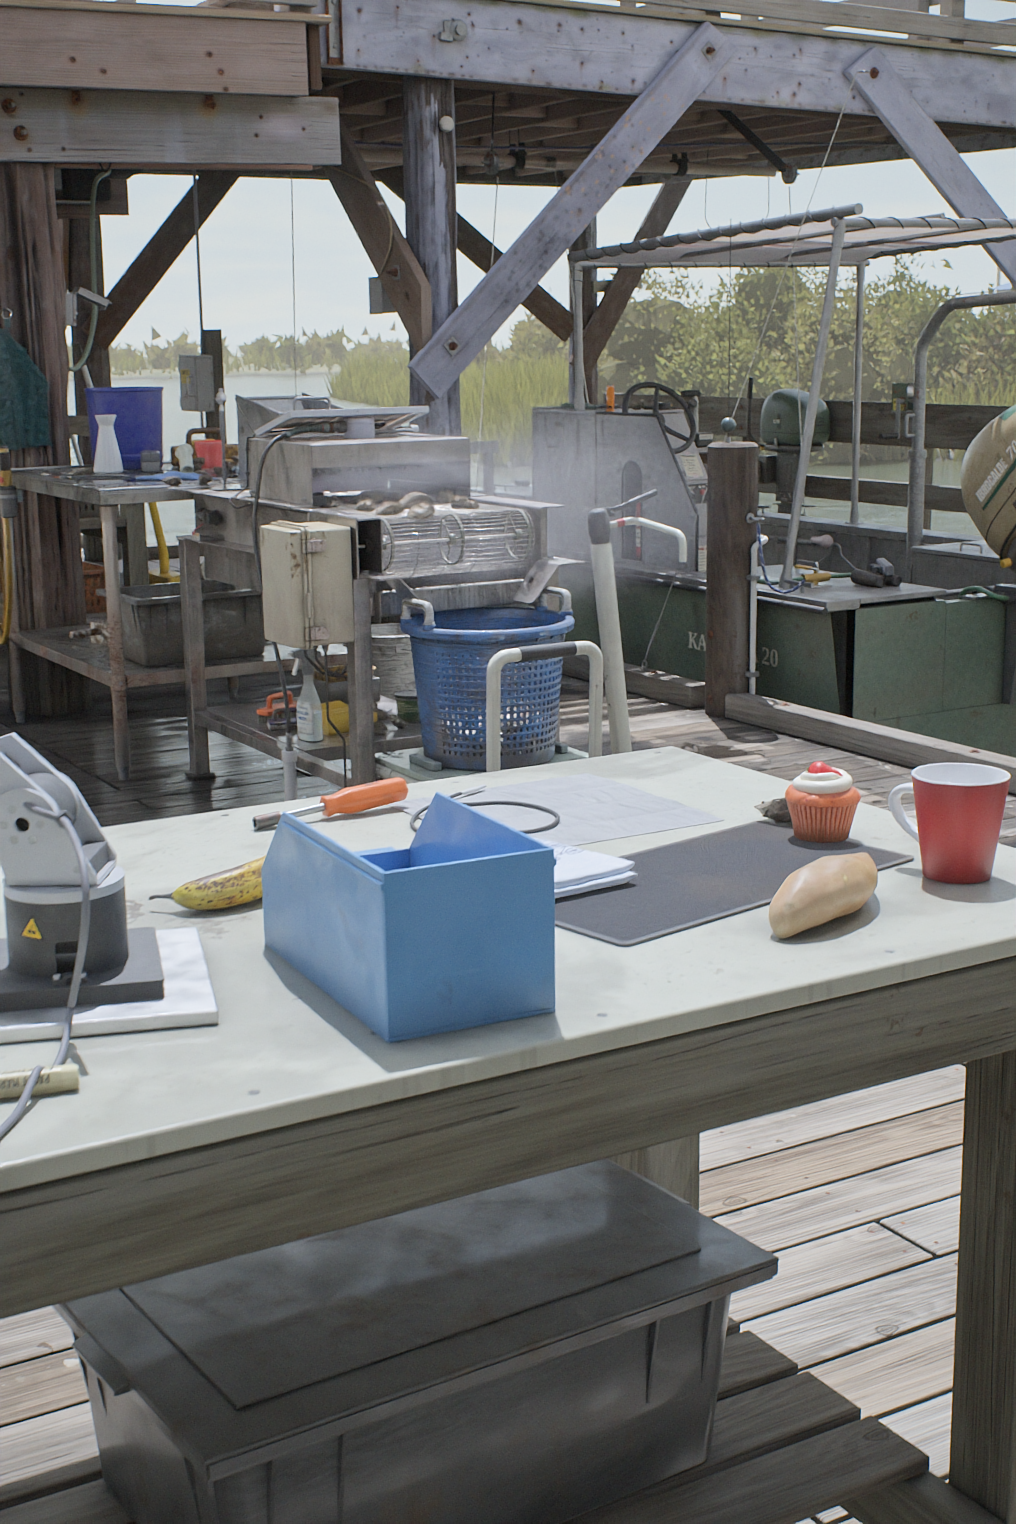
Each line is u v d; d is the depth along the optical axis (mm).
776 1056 1537
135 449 6848
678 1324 1842
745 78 8601
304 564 4859
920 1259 2896
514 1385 1741
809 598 6750
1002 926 1667
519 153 10900
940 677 7003
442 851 1627
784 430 11628
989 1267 1832
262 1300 1788
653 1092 1480
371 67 7695
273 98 7191
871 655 6815
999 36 9305
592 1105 1452
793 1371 2102
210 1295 1798
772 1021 1528
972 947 1618
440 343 8019
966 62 9219
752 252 8494
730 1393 2059
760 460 11965
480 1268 1843
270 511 5534
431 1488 1717
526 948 1450
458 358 8075
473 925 1425
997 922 1679
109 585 5977
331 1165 1344
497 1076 1406
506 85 8351
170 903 1771
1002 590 7122
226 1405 1618
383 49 7707
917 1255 2907
